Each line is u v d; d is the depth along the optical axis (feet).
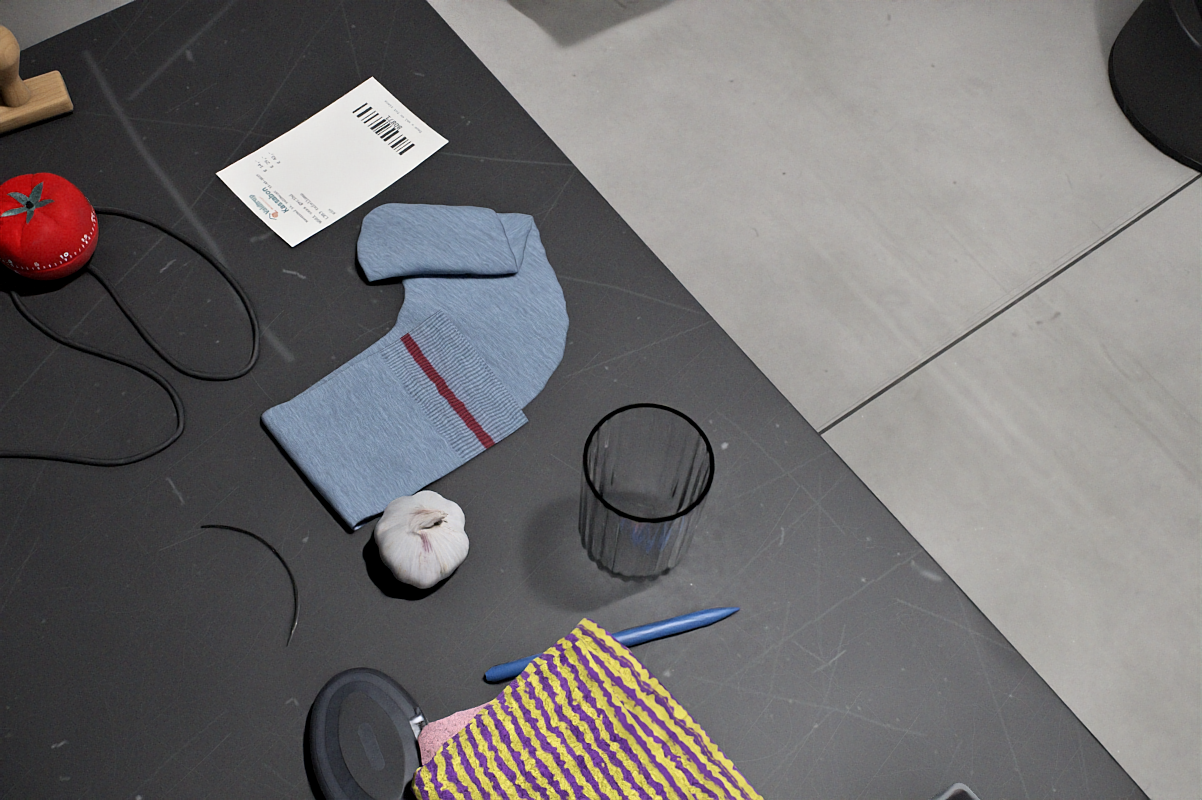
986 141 6.678
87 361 2.341
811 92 6.809
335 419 2.282
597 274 2.488
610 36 6.964
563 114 6.664
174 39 2.760
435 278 2.458
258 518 2.195
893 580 2.182
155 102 2.666
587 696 1.940
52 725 2.002
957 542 5.496
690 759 1.933
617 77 6.812
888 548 2.212
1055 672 5.216
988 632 2.141
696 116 6.693
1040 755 2.039
